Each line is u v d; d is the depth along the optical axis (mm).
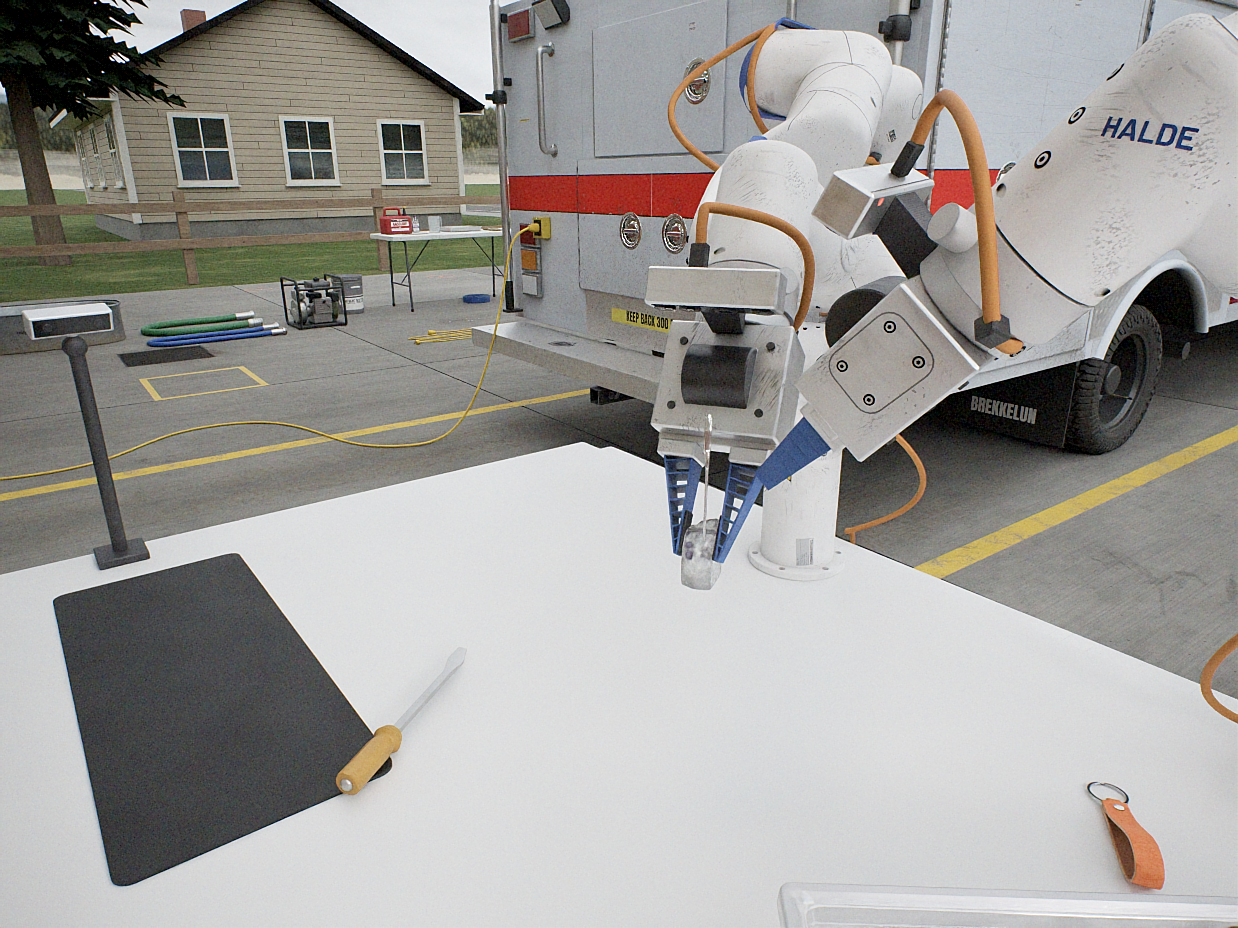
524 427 4365
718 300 532
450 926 562
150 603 991
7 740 754
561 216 3930
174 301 9140
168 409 4776
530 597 1004
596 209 3666
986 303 373
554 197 3946
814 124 739
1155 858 577
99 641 910
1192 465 3701
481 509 1273
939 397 404
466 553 1124
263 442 4153
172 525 3156
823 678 836
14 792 689
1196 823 645
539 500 1307
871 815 656
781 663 862
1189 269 3616
